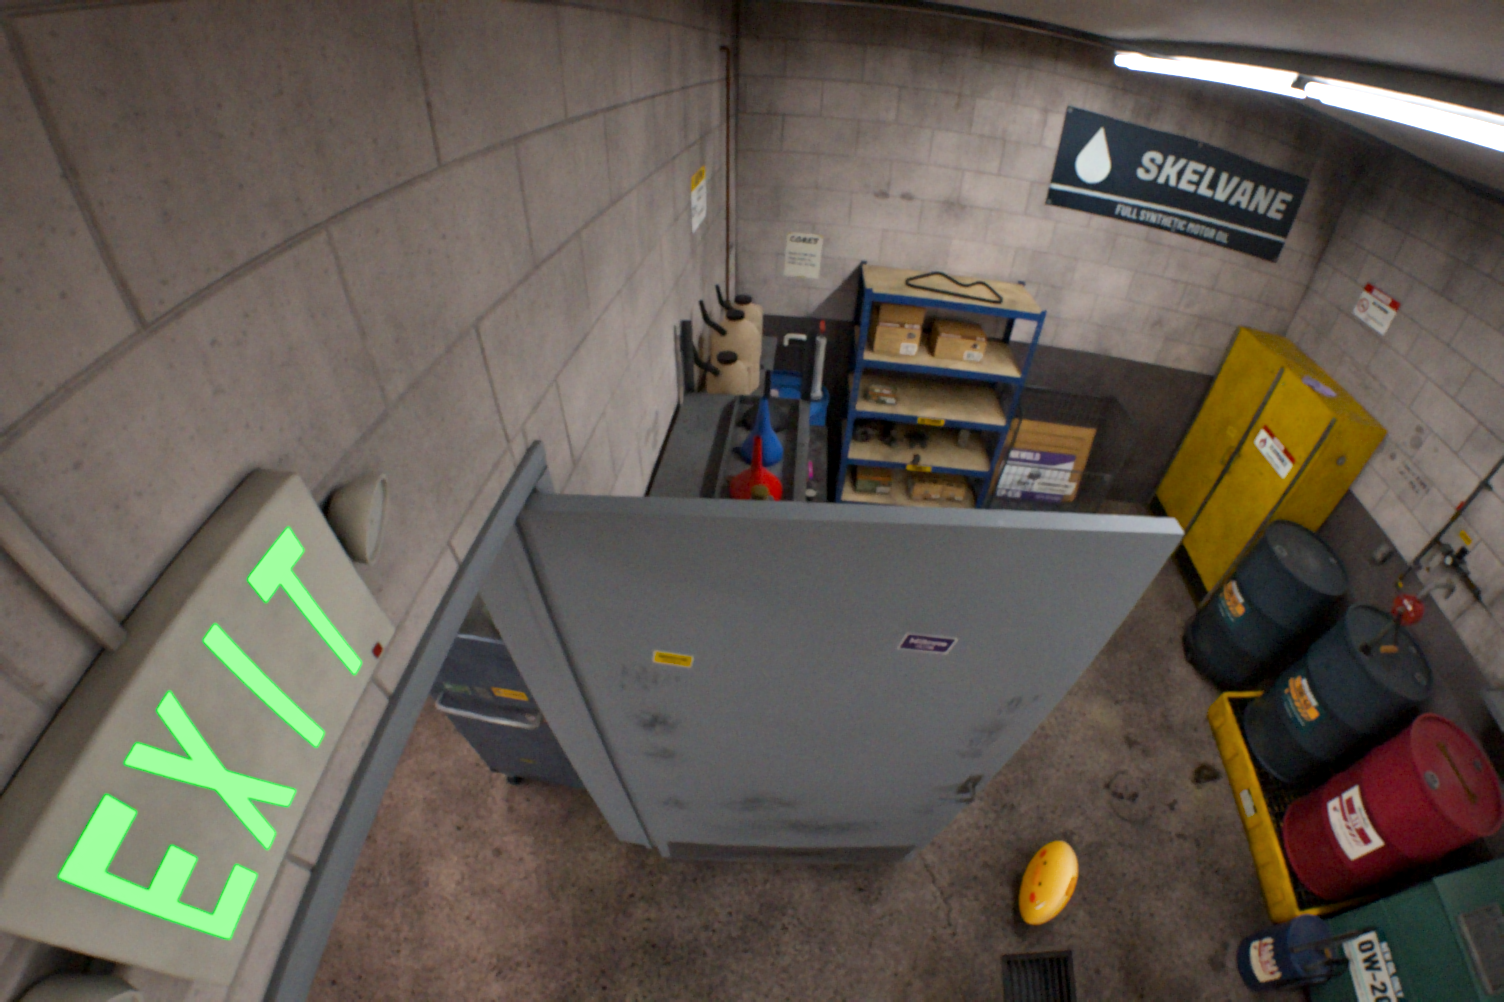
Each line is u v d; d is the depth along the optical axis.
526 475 0.855
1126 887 2.148
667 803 1.781
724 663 1.151
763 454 1.713
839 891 2.237
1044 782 2.573
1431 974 1.070
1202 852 2.215
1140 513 4.057
